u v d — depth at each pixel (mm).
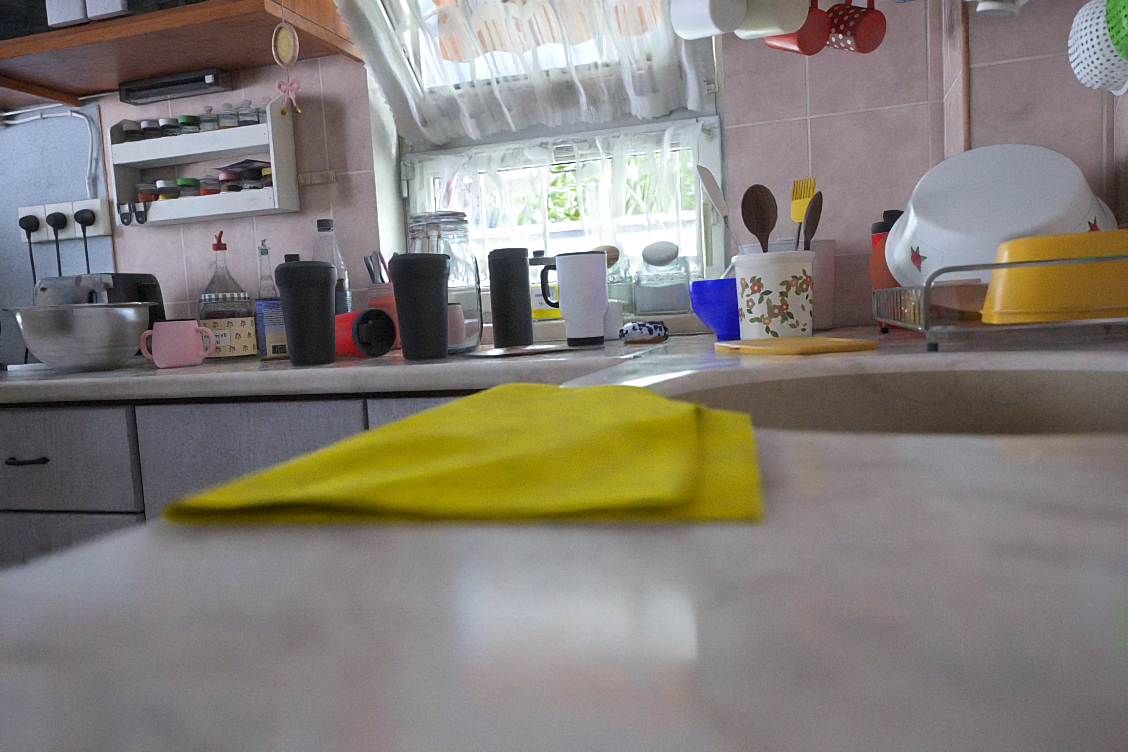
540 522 242
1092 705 121
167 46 1673
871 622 155
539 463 298
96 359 1462
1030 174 1080
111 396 1250
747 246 1424
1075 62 1050
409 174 1860
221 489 286
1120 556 184
